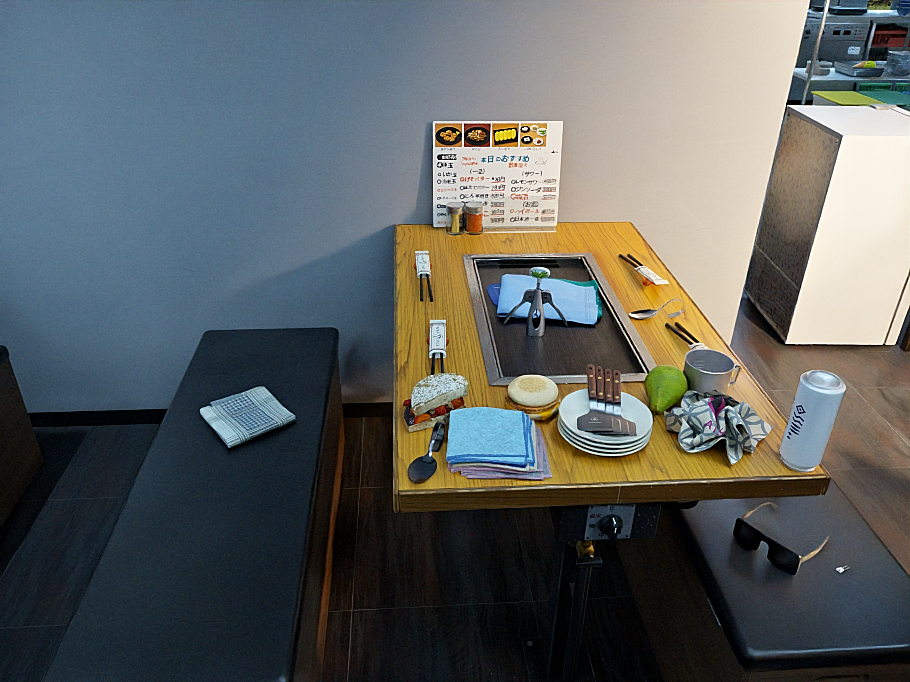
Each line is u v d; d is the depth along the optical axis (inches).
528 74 77.98
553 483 45.96
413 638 68.21
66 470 88.01
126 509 58.63
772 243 121.32
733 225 88.56
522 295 67.66
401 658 66.34
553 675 64.46
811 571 54.01
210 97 76.68
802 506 60.10
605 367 59.18
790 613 50.72
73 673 45.82
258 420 67.63
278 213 83.48
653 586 66.59
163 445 65.75
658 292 70.21
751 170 85.24
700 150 83.58
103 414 95.08
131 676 45.73
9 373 81.74
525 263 76.87
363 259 87.08
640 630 69.41
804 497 61.07
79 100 75.84
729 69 79.32
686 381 52.53
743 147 83.79
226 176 80.92
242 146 79.44
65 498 83.78
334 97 77.63
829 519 58.87
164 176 80.40
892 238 107.72
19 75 74.23
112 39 73.24
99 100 75.99
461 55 76.51
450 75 77.42
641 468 47.38
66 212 81.56
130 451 91.34
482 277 73.81
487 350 59.90
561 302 67.27
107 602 50.57
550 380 52.79
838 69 208.46
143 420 96.01
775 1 76.22
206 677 45.78
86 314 87.88
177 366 92.38
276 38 74.34
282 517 58.04
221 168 80.45
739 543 56.39
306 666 55.31
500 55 76.80
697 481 46.39
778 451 49.16
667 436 50.40
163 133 78.13
